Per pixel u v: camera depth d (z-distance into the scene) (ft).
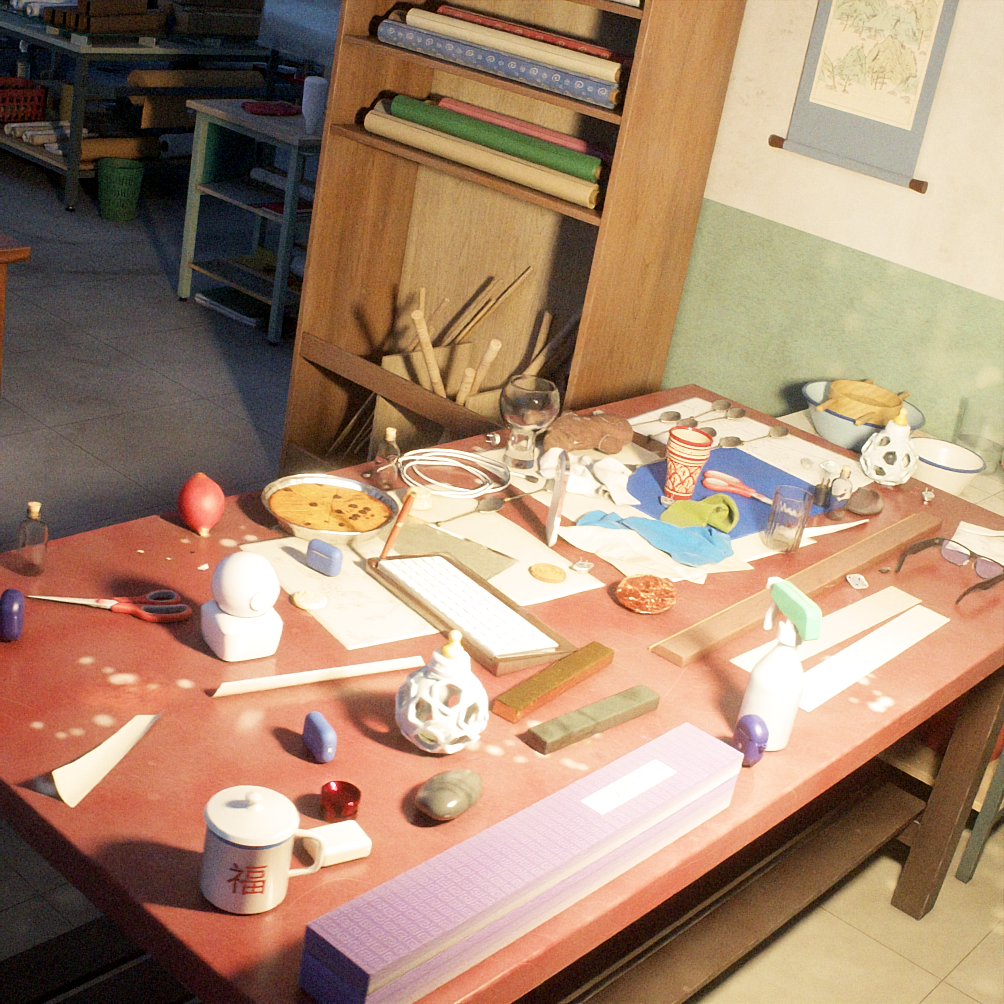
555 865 4.920
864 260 11.371
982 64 10.440
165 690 5.913
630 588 7.264
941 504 9.437
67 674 5.884
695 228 12.232
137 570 6.776
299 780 5.524
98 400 15.493
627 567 7.729
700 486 8.931
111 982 6.982
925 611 7.885
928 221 10.967
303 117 18.157
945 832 9.476
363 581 7.073
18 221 21.130
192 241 18.700
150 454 14.471
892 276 11.245
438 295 14.222
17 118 24.380
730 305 12.242
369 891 4.628
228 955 4.594
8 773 5.225
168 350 17.248
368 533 7.373
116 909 4.836
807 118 11.382
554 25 12.711
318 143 17.094
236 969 4.543
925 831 9.573
